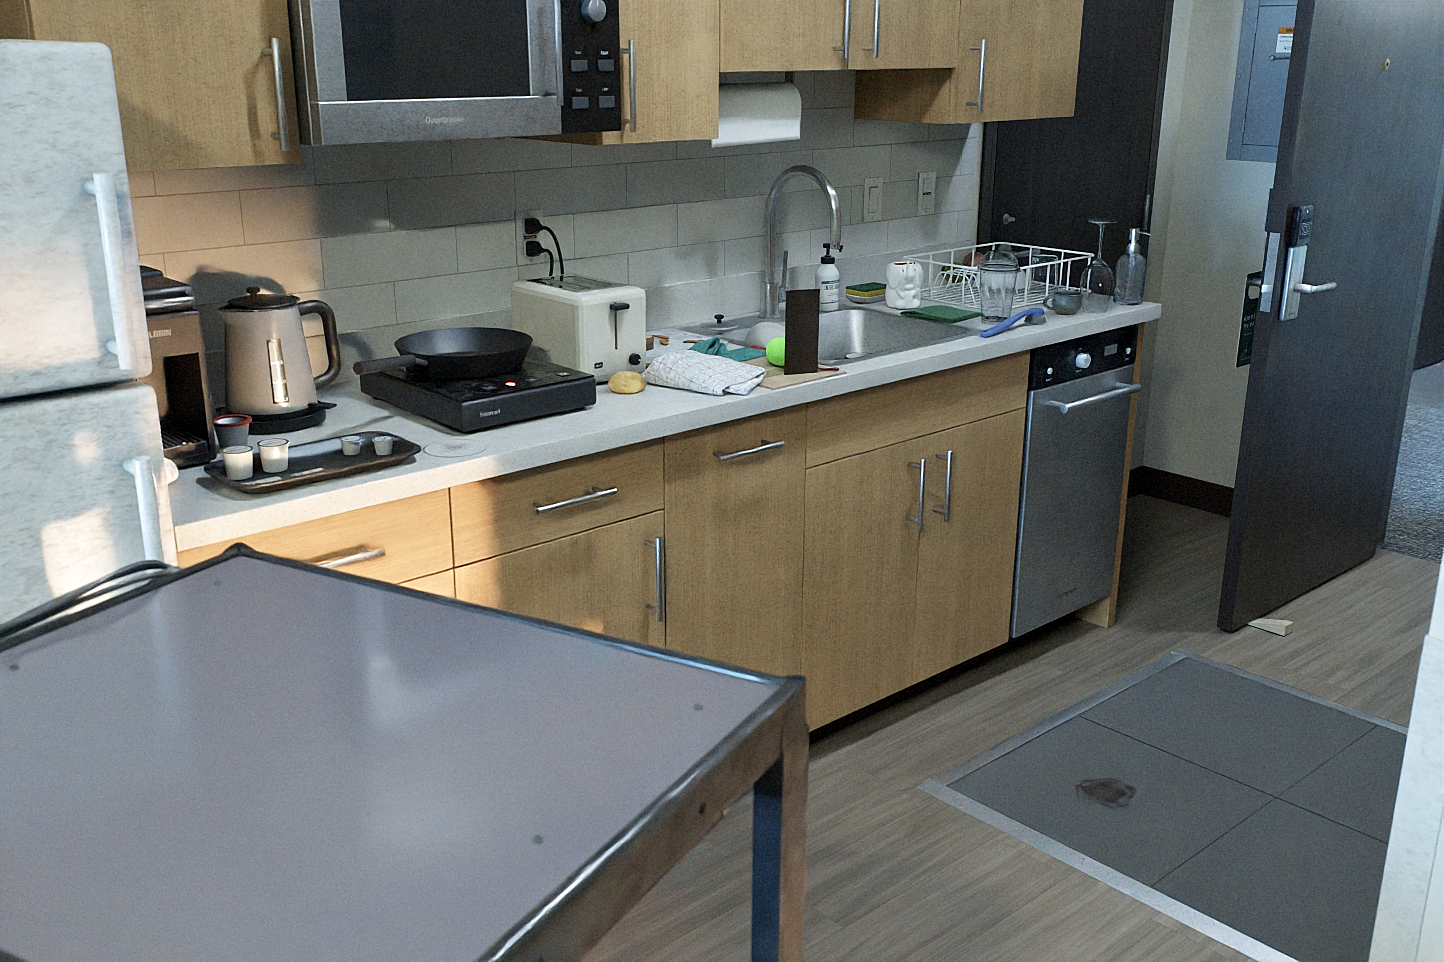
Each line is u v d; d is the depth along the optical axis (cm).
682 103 274.1
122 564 184.4
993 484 330.2
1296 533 393.1
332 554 214.4
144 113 206.5
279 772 101.5
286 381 237.8
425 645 122.7
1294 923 255.7
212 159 214.7
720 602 275.9
